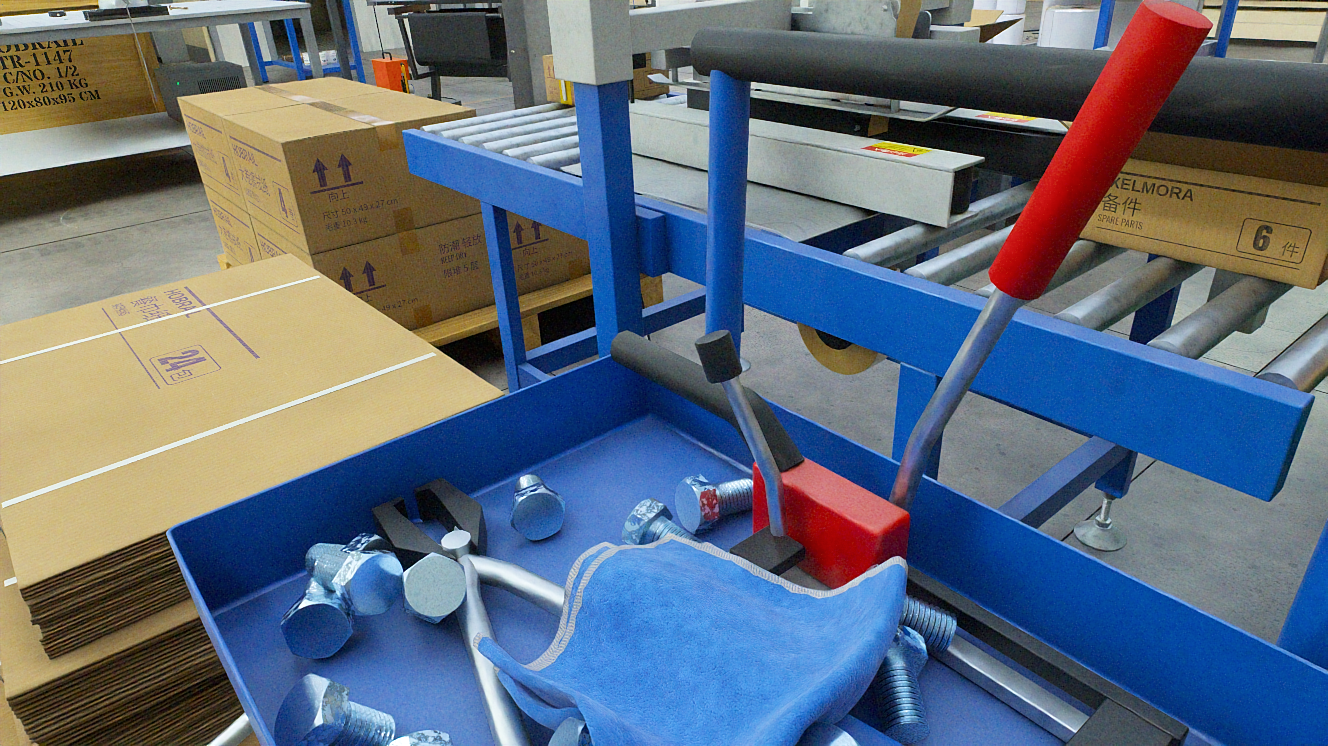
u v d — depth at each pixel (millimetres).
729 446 543
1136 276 899
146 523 859
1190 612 336
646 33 1122
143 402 1094
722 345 396
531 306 2350
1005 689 362
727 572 416
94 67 4948
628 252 1229
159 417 1056
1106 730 324
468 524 457
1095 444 1422
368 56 9336
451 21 4924
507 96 6464
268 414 1051
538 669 386
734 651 355
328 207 1991
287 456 960
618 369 570
